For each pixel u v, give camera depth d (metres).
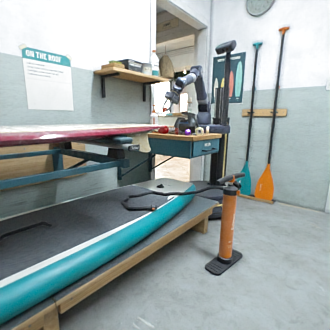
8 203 1.355
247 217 2.215
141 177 2.247
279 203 2.595
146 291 1.244
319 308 1.146
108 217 1.254
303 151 2.404
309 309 1.139
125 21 1.825
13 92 1.293
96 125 1.098
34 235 1.048
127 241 1.099
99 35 1.664
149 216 1.298
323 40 2.154
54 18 1.407
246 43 2.598
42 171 1.475
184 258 1.549
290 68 2.360
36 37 1.344
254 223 2.087
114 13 1.735
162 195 1.611
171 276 1.368
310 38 2.214
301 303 1.175
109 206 1.408
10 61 1.261
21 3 1.264
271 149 2.571
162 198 1.556
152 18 2.032
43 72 1.400
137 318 1.073
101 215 1.278
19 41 1.281
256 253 1.614
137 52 1.972
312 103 2.286
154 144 1.665
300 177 2.462
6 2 1.212
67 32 1.481
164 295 1.218
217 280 1.337
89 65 1.637
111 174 1.945
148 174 2.322
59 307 0.893
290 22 2.297
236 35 2.654
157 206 1.426
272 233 1.904
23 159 1.375
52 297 0.845
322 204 2.369
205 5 2.683
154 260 1.523
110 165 1.042
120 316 1.083
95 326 1.028
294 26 2.281
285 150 2.516
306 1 2.190
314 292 1.252
